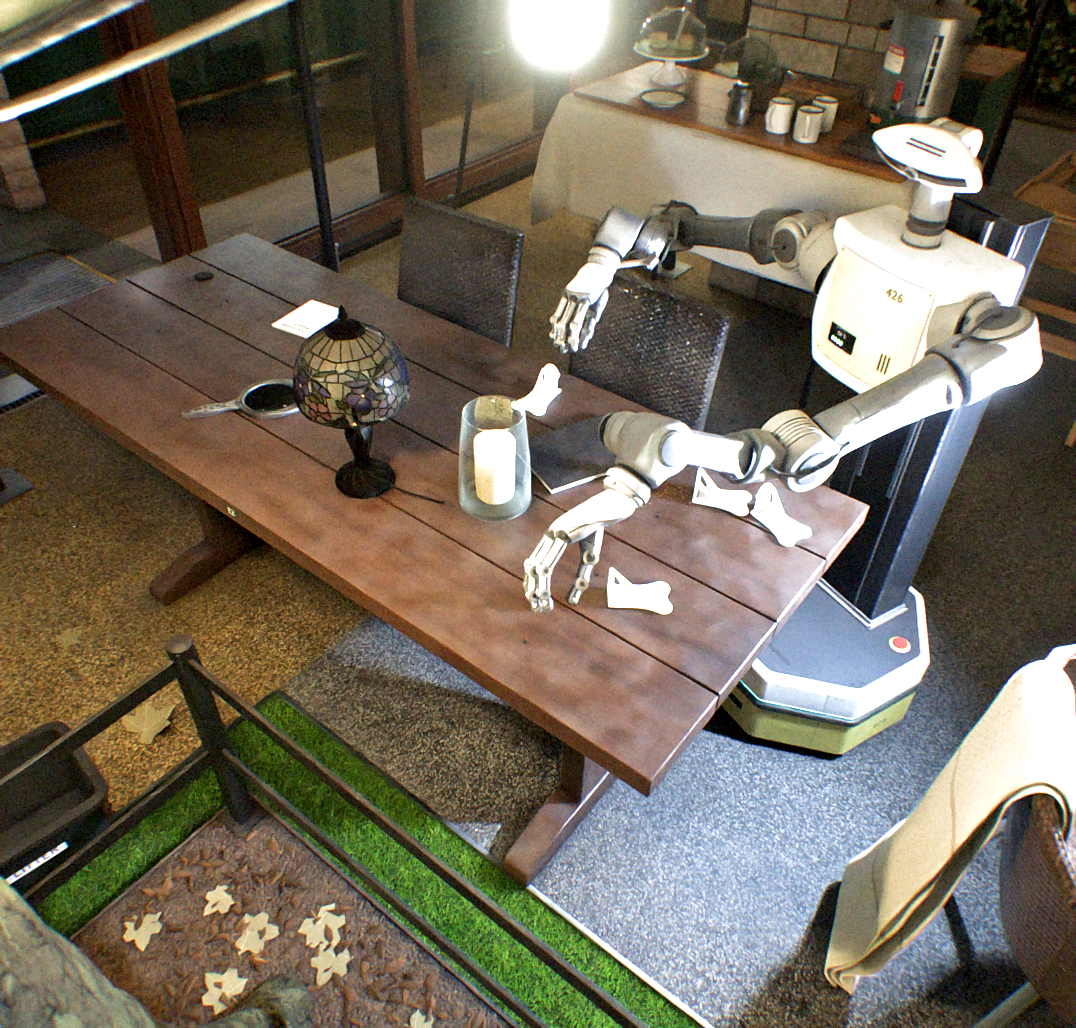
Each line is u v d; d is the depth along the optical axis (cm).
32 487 286.9
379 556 159.1
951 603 259.5
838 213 283.7
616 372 216.7
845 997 177.5
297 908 186.7
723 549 162.7
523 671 140.5
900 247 154.9
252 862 194.0
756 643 146.1
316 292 231.9
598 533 120.0
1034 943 133.4
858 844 202.2
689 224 197.1
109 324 217.2
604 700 136.7
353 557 158.7
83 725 152.7
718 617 150.2
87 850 166.2
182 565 253.0
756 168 291.6
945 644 247.6
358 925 184.4
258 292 231.2
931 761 219.1
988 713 146.3
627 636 146.6
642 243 174.0
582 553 120.8
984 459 311.9
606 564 159.1
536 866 191.0
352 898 188.6
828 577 224.2
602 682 139.3
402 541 162.1
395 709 226.6
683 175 309.8
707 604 152.4
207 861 193.5
